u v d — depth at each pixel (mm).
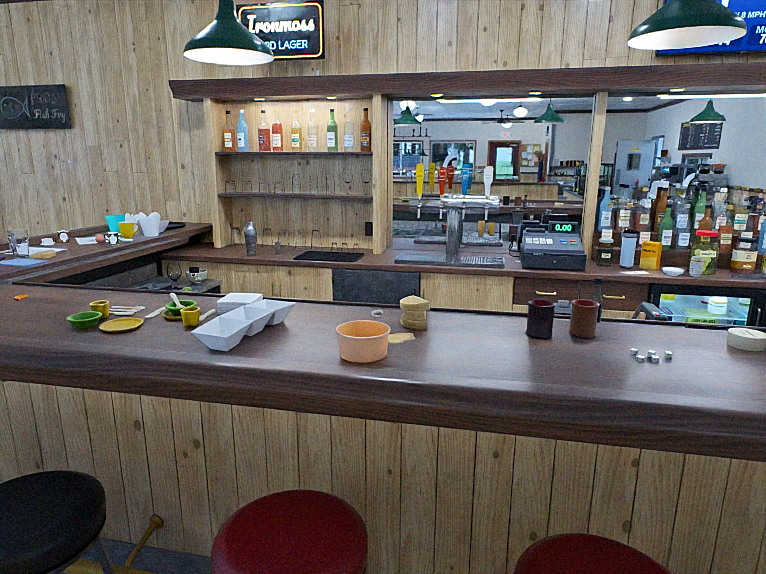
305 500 1302
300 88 3605
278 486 1802
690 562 1552
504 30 3504
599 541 1165
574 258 3216
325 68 3810
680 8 1472
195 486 1879
